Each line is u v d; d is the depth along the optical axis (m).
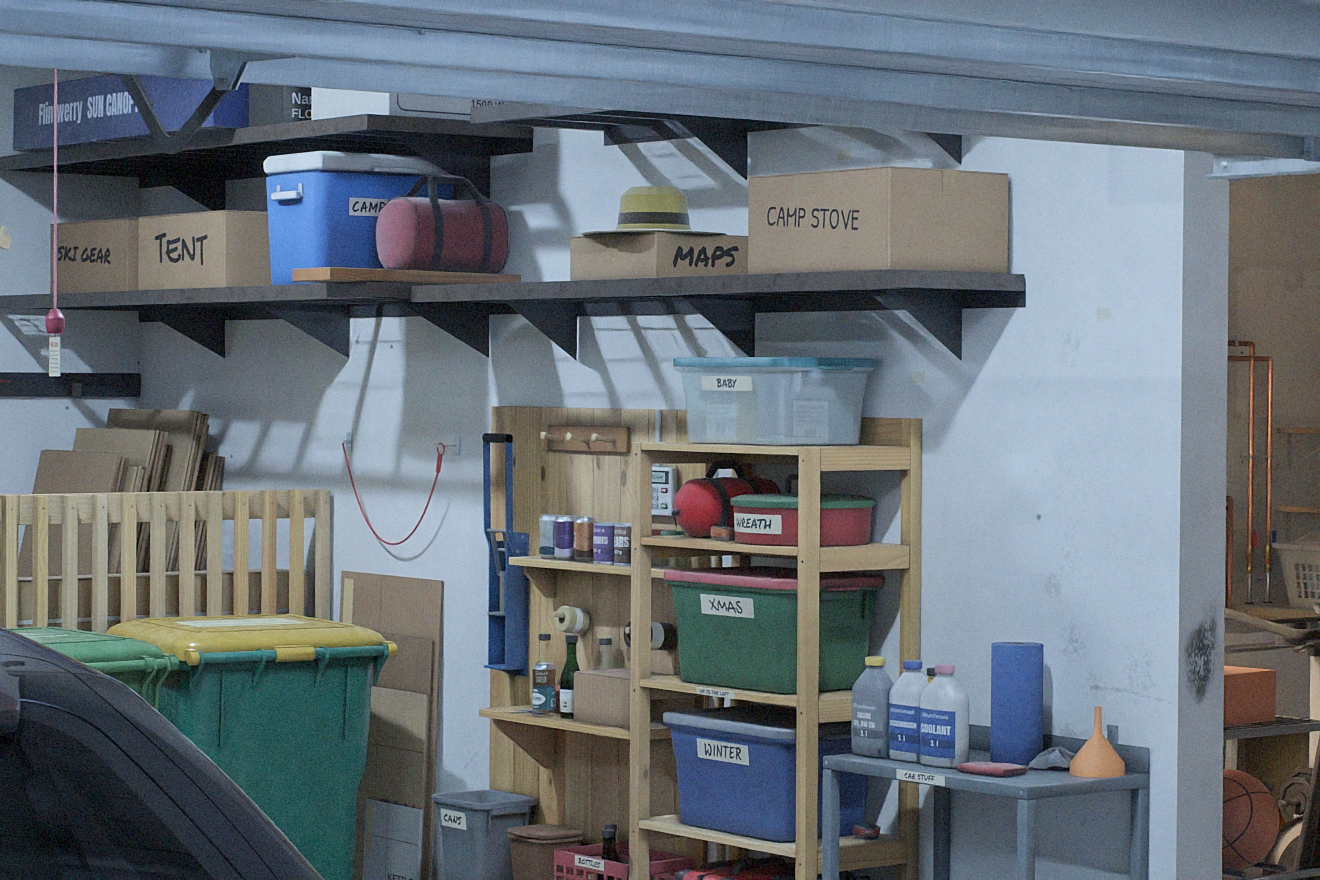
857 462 7.487
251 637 8.795
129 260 9.915
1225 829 7.269
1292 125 5.125
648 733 7.945
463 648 9.205
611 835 8.351
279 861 3.582
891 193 7.107
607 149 8.624
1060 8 2.518
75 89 9.757
